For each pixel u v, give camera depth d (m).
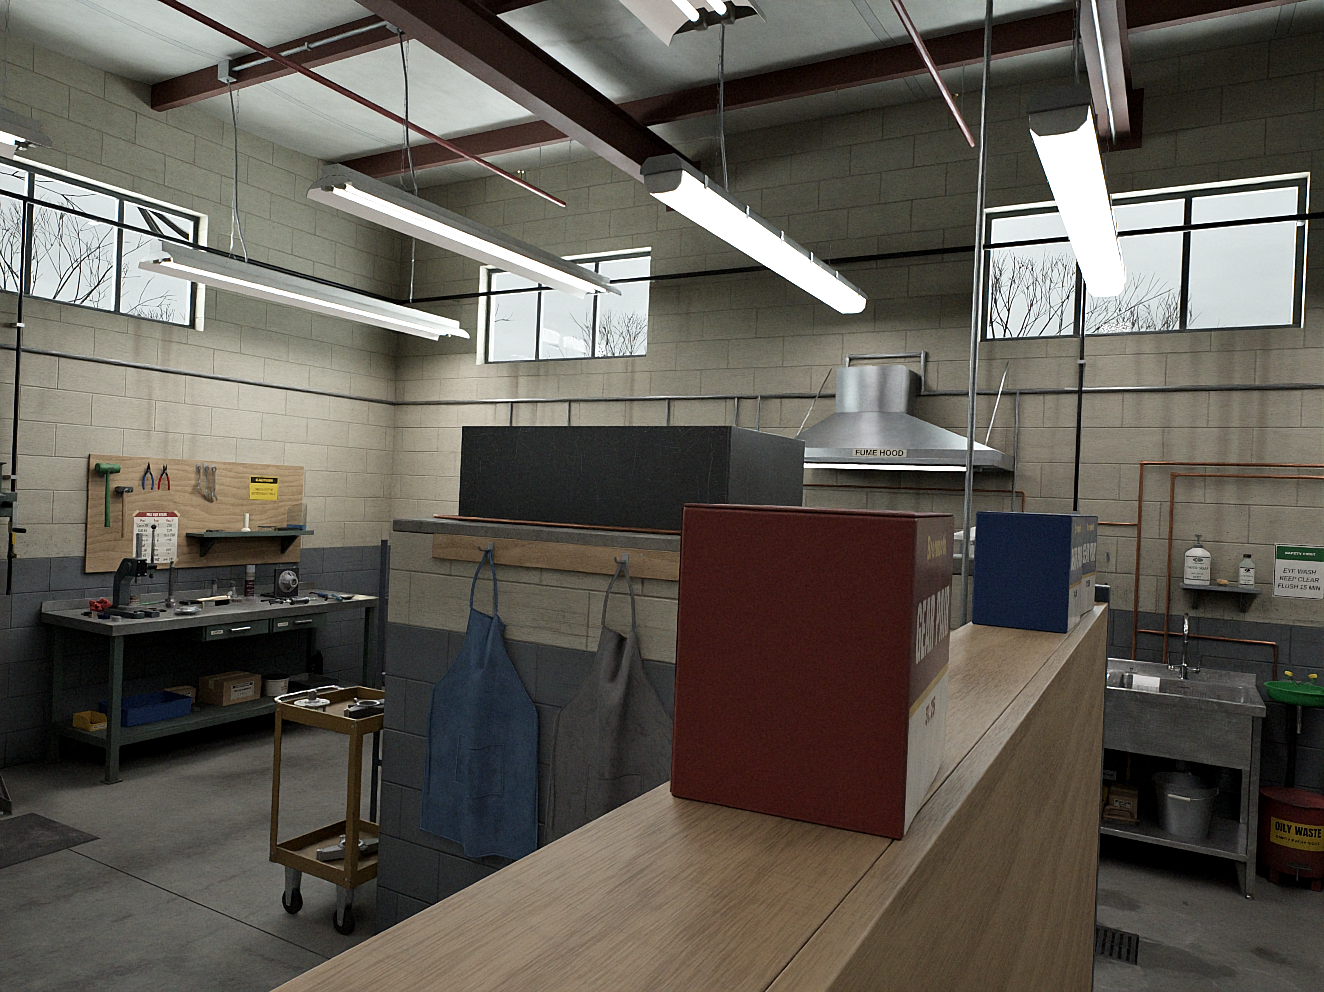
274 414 6.801
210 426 6.354
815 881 0.270
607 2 4.614
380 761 4.057
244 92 5.887
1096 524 1.061
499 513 3.452
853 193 5.852
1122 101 4.616
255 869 4.069
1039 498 5.267
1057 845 0.687
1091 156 3.029
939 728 0.382
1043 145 2.908
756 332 6.170
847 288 5.228
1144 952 3.645
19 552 5.329
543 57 4.949
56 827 4.439
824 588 0.316
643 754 2.897
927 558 0.329
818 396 5.925
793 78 5.292
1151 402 4.993
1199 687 4.712
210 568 6.395
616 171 6.756
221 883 3.915
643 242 6.628
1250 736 4.187
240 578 6.604
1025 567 0.860
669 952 0.224
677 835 0.302
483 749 3.152
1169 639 4.929
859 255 5.824
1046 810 0.610
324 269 7.148
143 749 5.768
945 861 0.324
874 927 0.245
